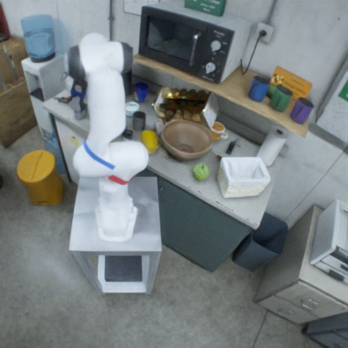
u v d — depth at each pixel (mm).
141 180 1178
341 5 811
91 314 1521
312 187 1517
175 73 1084
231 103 1472
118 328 1490
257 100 1013
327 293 1166
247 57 1222
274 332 1575
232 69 1126
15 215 1898
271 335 1559
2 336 1288
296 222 1788
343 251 1101
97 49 615
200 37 926
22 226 1848
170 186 1332
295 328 1600
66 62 605
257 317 1651
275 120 970
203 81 1063
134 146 778
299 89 1069
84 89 854
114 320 1523
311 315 1385
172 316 1604
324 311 1269
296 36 1002
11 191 2042
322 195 1504
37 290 1545
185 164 1319
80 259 988
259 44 1136
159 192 1360
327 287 1182
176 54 1111
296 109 941
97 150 707
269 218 1788
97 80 599
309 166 1435
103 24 1542
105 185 851
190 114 1299
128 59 667
